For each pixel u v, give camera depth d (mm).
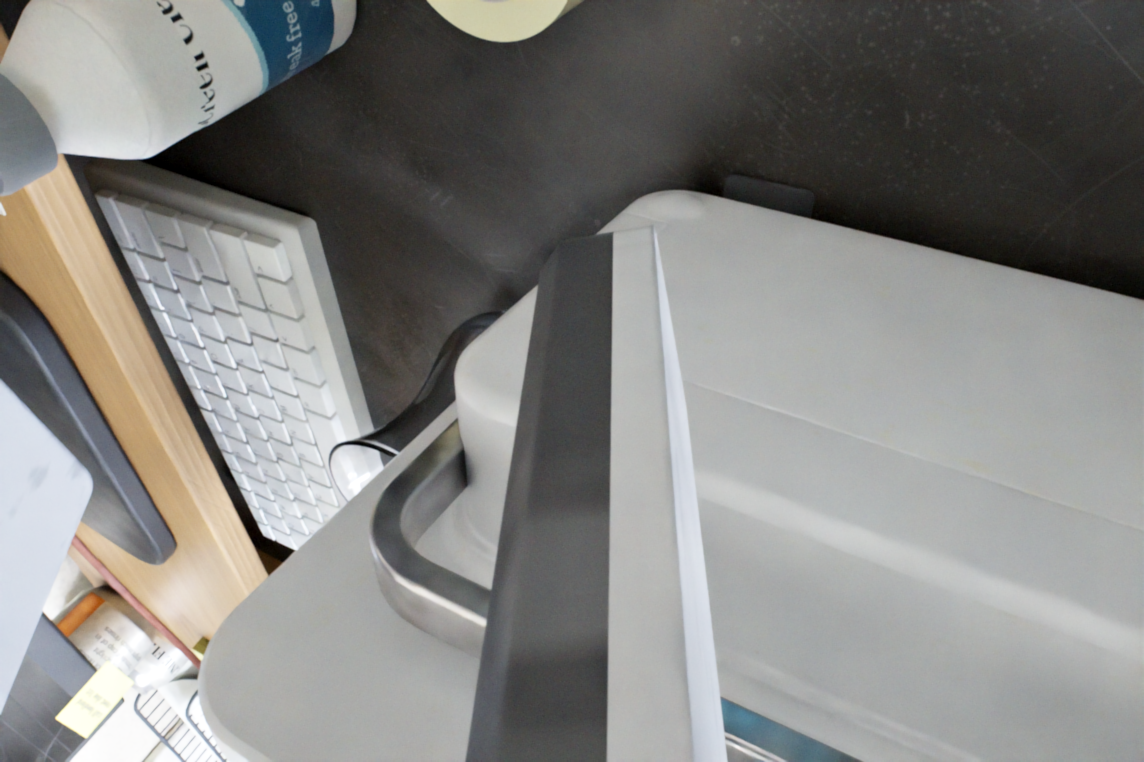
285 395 413
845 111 202
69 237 259
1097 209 188
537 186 267
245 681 156
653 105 227
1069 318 181
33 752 464
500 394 155
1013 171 192
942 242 212
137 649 582
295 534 534
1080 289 191
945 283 192
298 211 338
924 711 142
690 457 67
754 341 171
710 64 211
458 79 253
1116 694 120
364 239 329
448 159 278
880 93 195
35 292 290
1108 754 127
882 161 206
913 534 129
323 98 287
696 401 154
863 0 184
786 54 200
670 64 216
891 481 138
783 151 217
